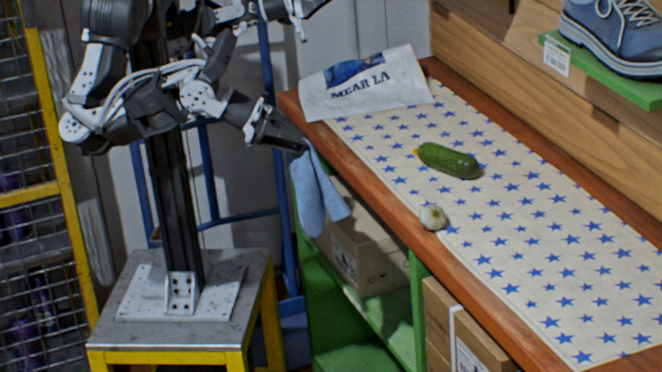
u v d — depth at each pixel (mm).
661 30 1813
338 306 2952
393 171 2297
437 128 2441
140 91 1992
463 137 2397
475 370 2025
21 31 2700
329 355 2981
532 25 2297
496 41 2463
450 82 2634
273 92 2980
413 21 2879
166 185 2419
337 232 2582
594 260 1974
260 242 3422
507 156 2312
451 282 1982
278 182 3099
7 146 3017
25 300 3219
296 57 3216
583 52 1926
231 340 2421
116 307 2559
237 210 3349
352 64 2623
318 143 2468
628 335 1791
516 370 1938
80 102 2033
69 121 2027
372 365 2931
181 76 1982
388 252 2528
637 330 1800
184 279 2519
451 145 2371
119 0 2063
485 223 2104
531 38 2314
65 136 2020
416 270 2158
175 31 2474
